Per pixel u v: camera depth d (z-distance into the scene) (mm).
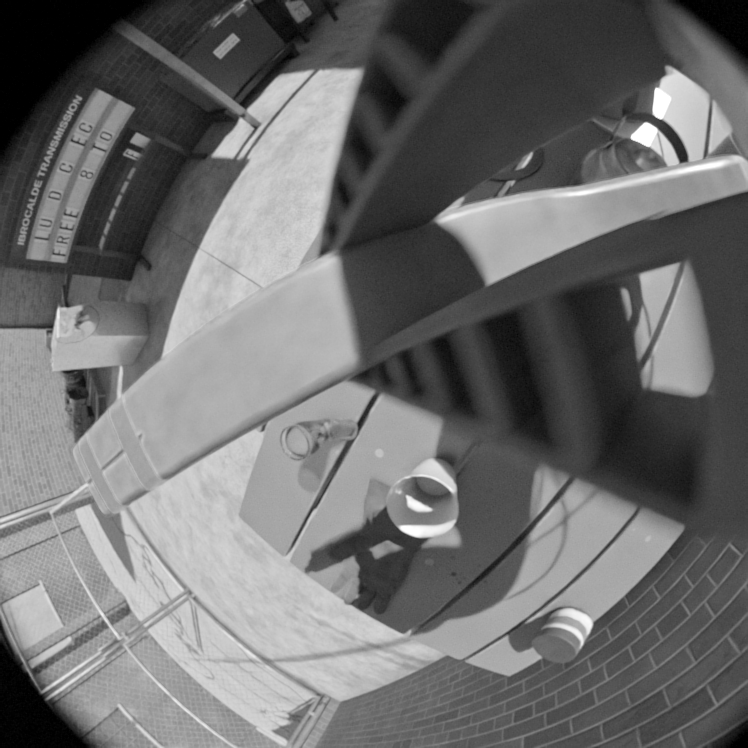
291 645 1617
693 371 290
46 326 2360
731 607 224
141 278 1591
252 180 1225
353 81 1006
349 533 449
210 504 1553
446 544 411
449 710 778
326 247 55
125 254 1371
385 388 55
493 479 384
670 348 300
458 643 432
